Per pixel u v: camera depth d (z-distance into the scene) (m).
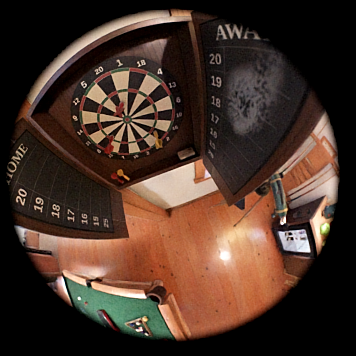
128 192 0.678
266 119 0.094
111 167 0.468
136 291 0.542
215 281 0.949
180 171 0.761
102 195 0.351
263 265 0.833
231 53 0.067
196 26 0.055
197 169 0.770
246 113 0.124
